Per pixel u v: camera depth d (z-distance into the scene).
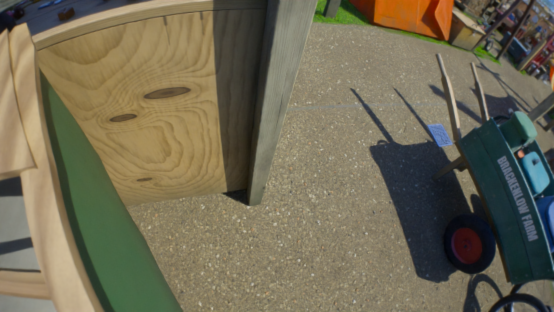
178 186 0.883
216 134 0.641
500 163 0.783
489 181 0.855
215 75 0.453
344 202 1.179
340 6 2.348
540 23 5.189
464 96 1.926
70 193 0.167
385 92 1.656
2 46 0.133
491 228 0.869
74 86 0.350
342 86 1.598
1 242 0.204
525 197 0.653
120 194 0.824
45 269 0.098
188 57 0.394
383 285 0.992
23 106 0.127
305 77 1.583
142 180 0.768
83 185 0.207
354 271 1.015
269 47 0.356
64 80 0.327
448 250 1.067
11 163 0.109
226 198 1.106
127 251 0.238
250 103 0.560
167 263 0.921
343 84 1.611
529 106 2.470
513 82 2.726
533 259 0.581
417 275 1.028
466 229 0.962
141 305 0.192
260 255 1.003
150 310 0.203
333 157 1.298
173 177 0.806
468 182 1.380
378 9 2.077
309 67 1.646
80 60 0.309
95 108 0.421
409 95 1.702
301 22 0.314
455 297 0.975
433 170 1.372
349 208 1.166
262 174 0.794
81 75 0.336
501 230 0.780
